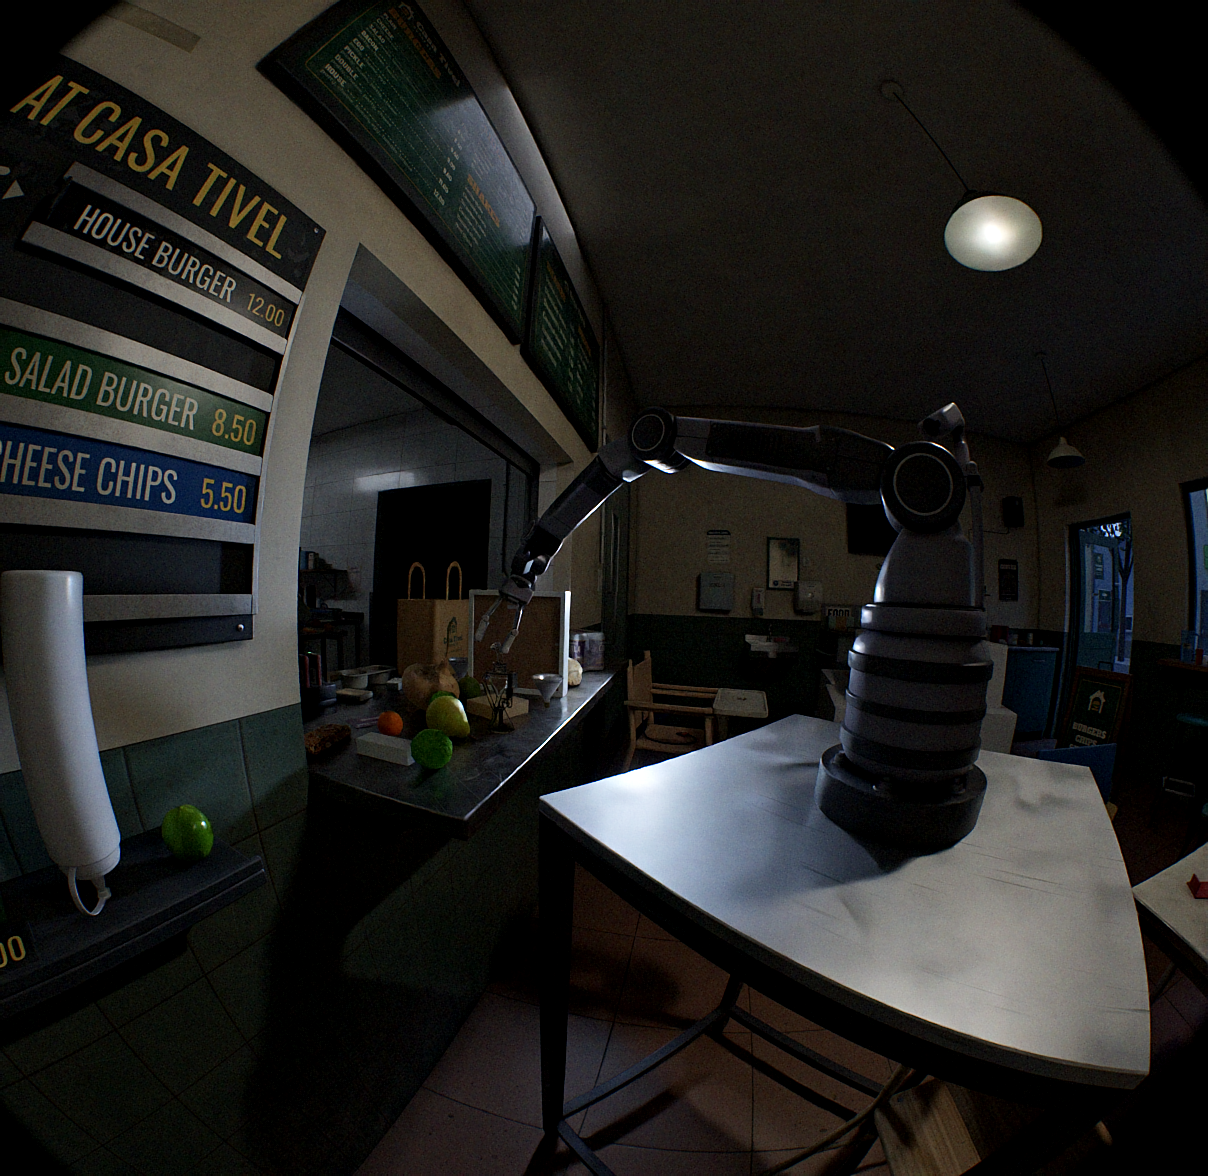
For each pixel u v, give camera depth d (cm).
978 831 26.1
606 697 262.0
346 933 50.2
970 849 24.0
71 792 13.0
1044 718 229.6
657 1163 37.1
